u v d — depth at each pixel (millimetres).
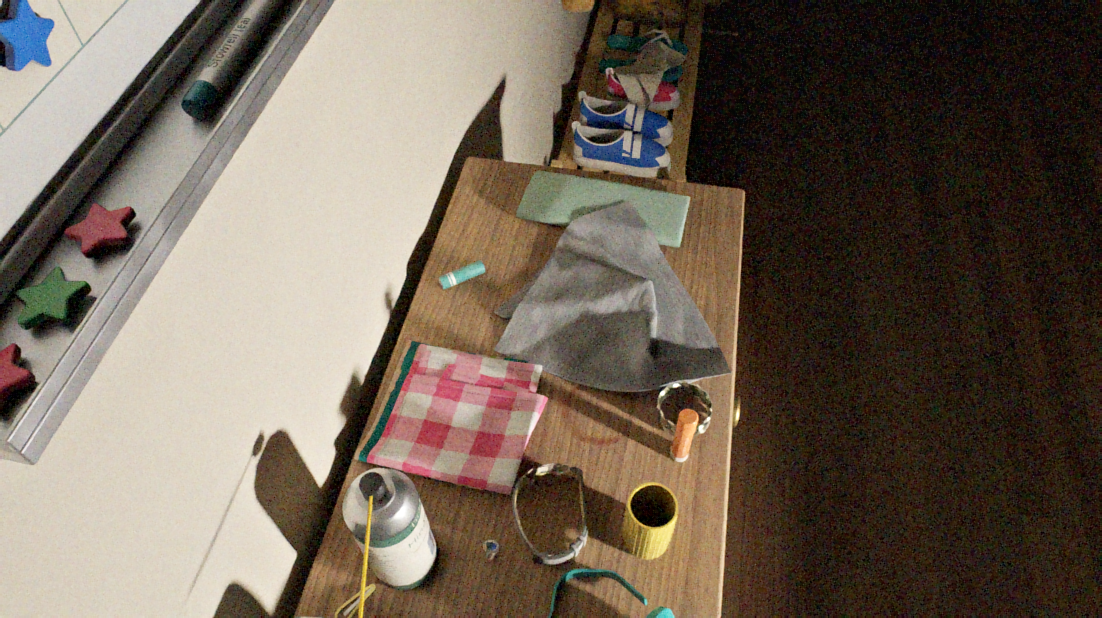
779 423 1578
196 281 446
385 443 688
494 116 1122
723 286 803
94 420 377
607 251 834
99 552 393
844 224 1912
